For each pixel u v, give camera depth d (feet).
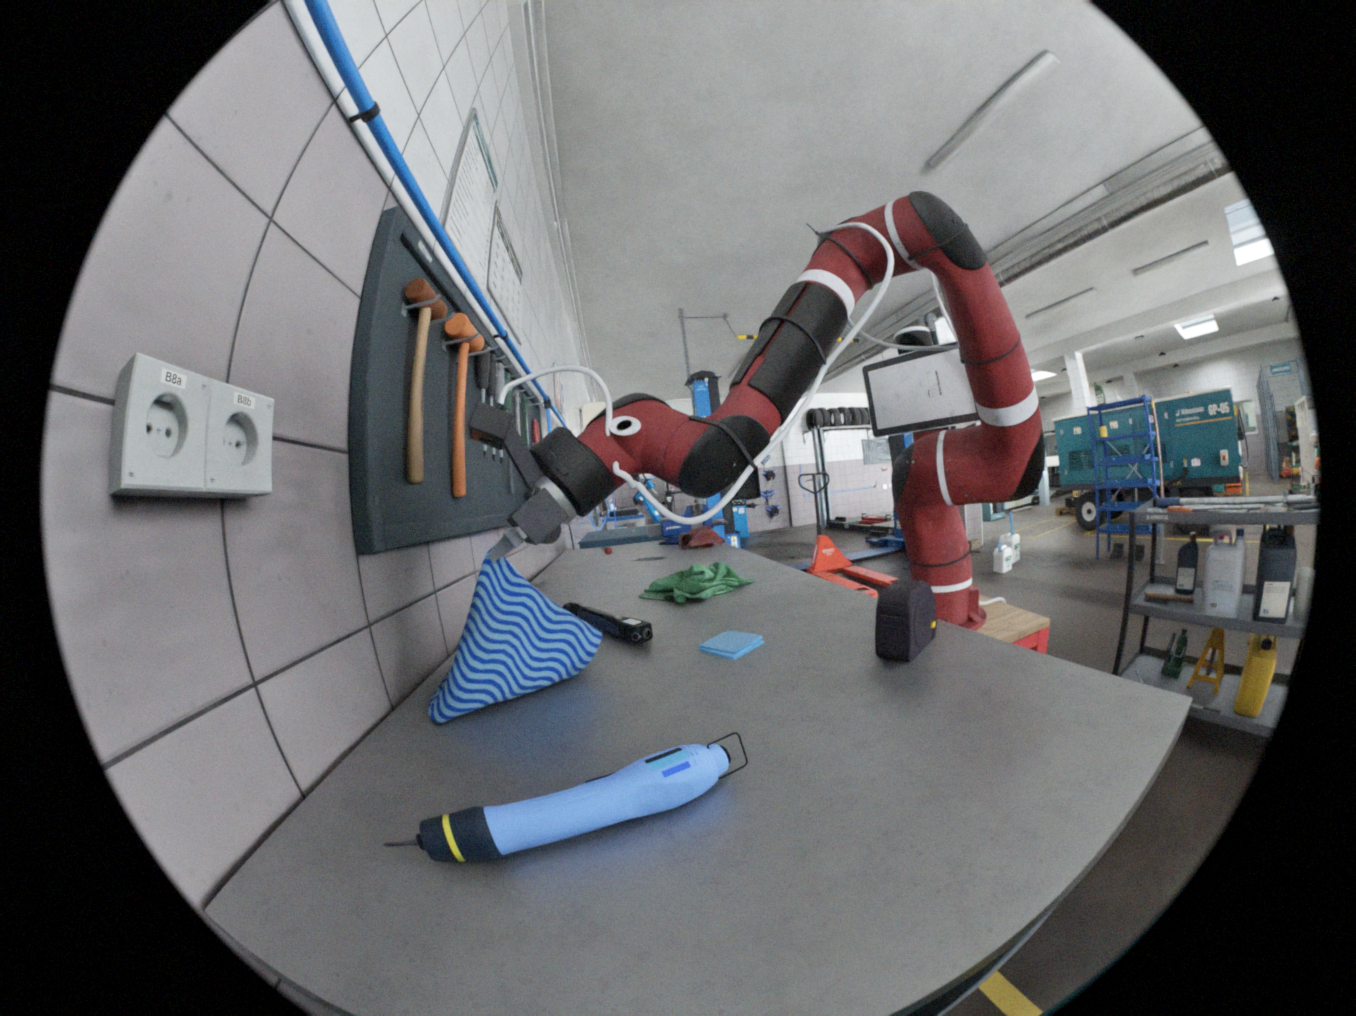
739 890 0.451
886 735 0.842
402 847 0.472
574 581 3.652
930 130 5.324
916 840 0.461
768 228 10.367
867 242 1.405
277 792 0.434
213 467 0.436
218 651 0.429
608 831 0.636
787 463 33.433
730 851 0.557
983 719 0.753
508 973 0.237
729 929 0.362
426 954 0.220
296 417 0.858
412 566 1.620
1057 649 4.761
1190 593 1.917
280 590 0.727
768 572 3.181
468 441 2.463
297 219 0.658
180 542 0.368
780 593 2.493
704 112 5.728
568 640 1.459
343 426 1.138
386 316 1.341
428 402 1.842
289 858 0.273
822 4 2.624
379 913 0.267
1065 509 15.787
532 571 4.178
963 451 1.801
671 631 2.010
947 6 1.708
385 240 1.185
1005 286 10.726
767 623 1.953
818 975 0.233
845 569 13.930
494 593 1.372
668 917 0.400
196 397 0.366
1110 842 0.199
